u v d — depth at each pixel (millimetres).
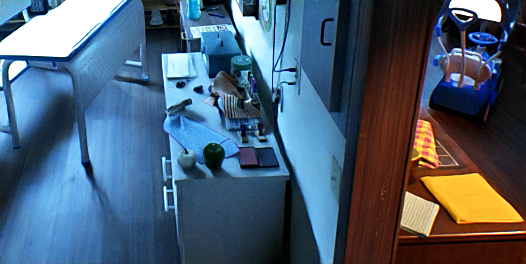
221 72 2446
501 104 3524
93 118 3620
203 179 1915
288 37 1931
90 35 3088
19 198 2928
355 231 1408
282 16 2002
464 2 3129
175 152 2062
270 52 2233
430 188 1663
